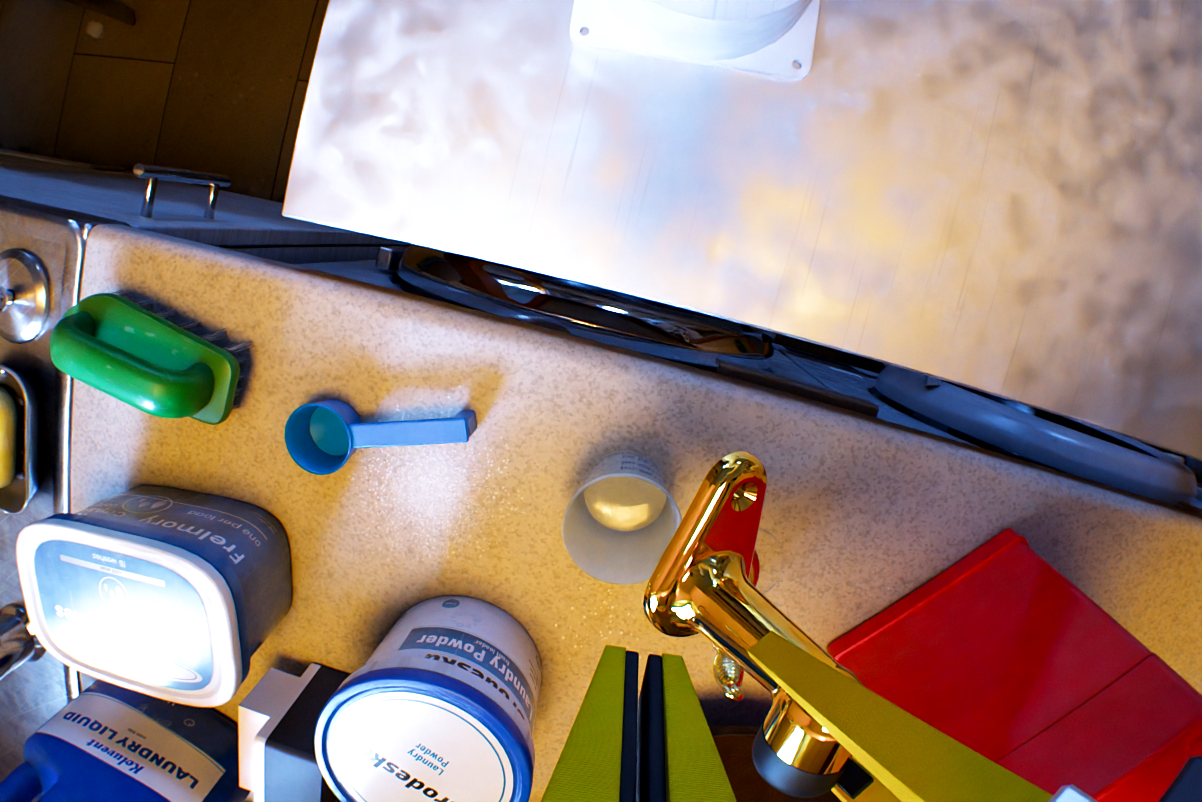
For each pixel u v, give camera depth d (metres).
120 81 1.246
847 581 0.405
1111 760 0.216
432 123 0.369
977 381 0.375
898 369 0.833
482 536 0.415
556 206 0.374
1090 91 0.333
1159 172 0.338
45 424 0.429
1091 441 0.624
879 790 0.183
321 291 0.393
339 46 0.362
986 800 0.114
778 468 0.393
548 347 0.390
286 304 0.395
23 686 0.488
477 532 0.415
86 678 0.473
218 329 0.401
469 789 0.334
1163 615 0.395
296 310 0.395
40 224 0.396
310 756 0.361
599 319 0.617
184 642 0.342
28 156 1.077
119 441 0.424
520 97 0.362
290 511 0.423
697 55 0.338
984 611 0.344
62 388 0.419
